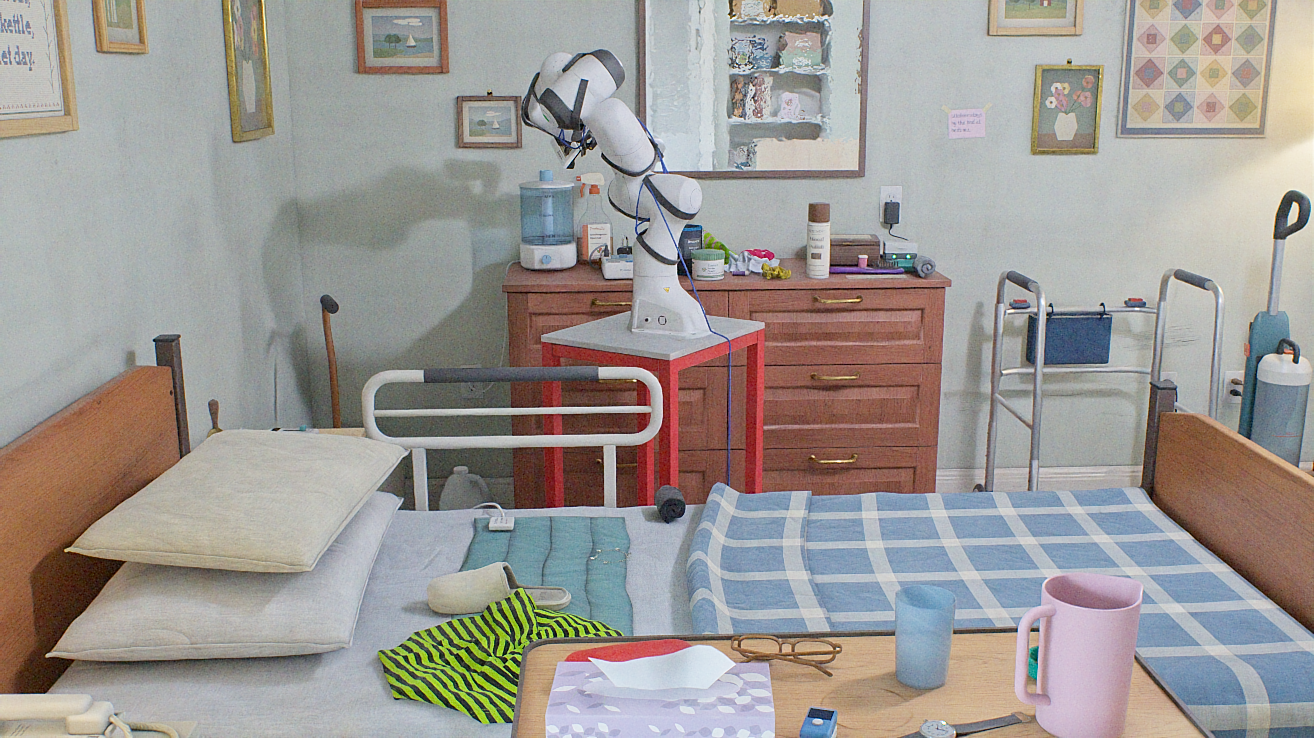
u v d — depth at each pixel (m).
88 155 2.363
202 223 3.037
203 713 1.775
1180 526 2.552
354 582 2.017
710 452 3.746
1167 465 2.609
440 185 3.988
